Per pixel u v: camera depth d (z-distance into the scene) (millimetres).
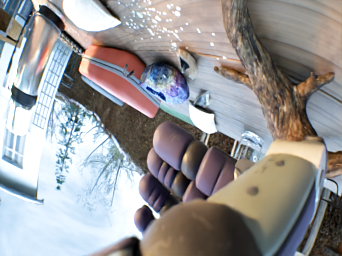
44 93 3325
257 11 81
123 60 276
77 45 472
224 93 236
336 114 85
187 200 66
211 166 52
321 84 73
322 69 71
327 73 65
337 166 54
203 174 52
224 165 52
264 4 72
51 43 241
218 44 142
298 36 71
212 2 99
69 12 145
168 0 119
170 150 59
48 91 3449
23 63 178
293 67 97
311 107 114
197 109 379
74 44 431
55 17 214
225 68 164
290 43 81
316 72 79
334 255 497
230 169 50
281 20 72
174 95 242
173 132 61
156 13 145
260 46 89
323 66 68
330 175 59
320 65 71
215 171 51
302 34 67
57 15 217
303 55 79
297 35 71
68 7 137
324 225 1059
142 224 73
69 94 4178
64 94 4393
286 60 98
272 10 71
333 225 921
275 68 96
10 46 1689
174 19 142
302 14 55
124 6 154
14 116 182
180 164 59
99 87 2872
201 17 121
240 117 282
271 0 66
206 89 265
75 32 340
